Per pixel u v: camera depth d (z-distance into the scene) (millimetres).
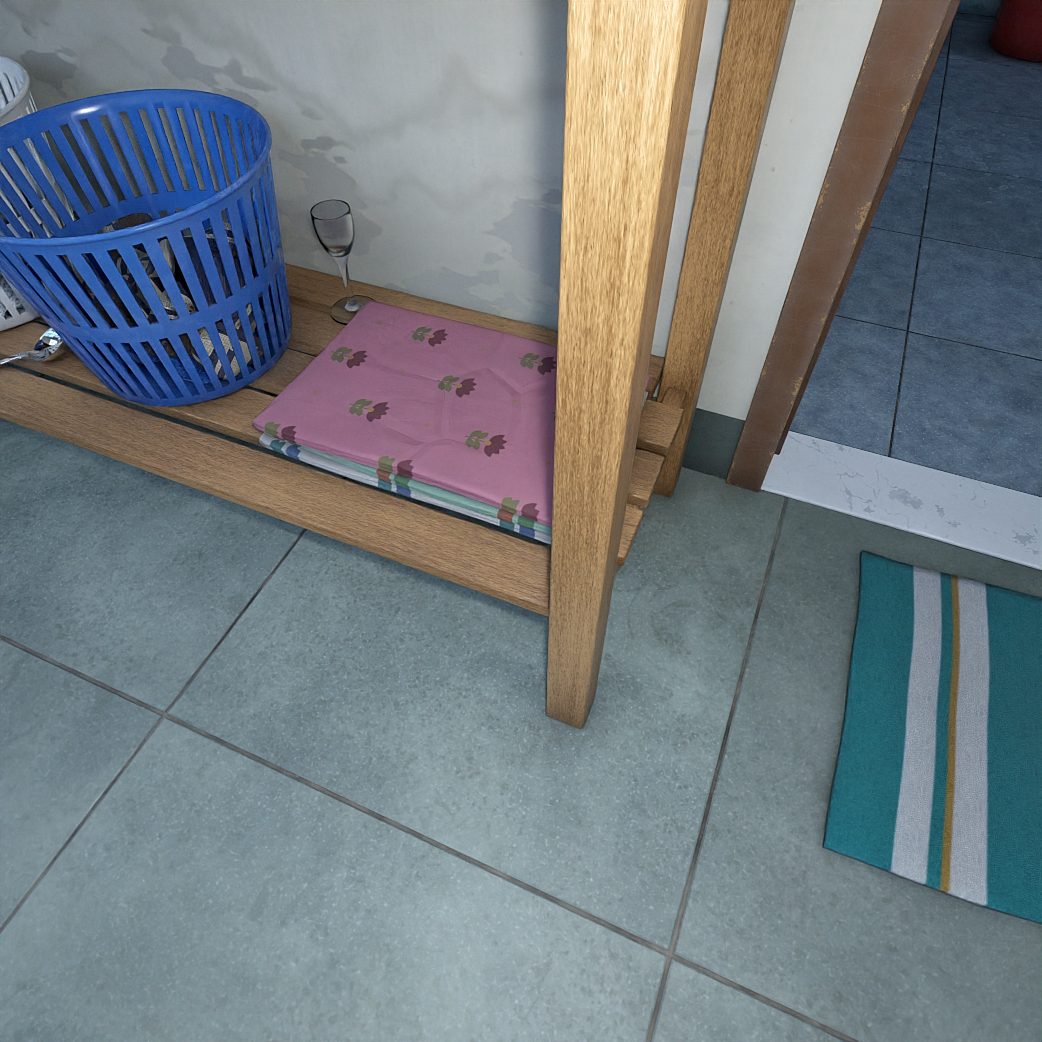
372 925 632
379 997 598
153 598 849
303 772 717
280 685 776
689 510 915
